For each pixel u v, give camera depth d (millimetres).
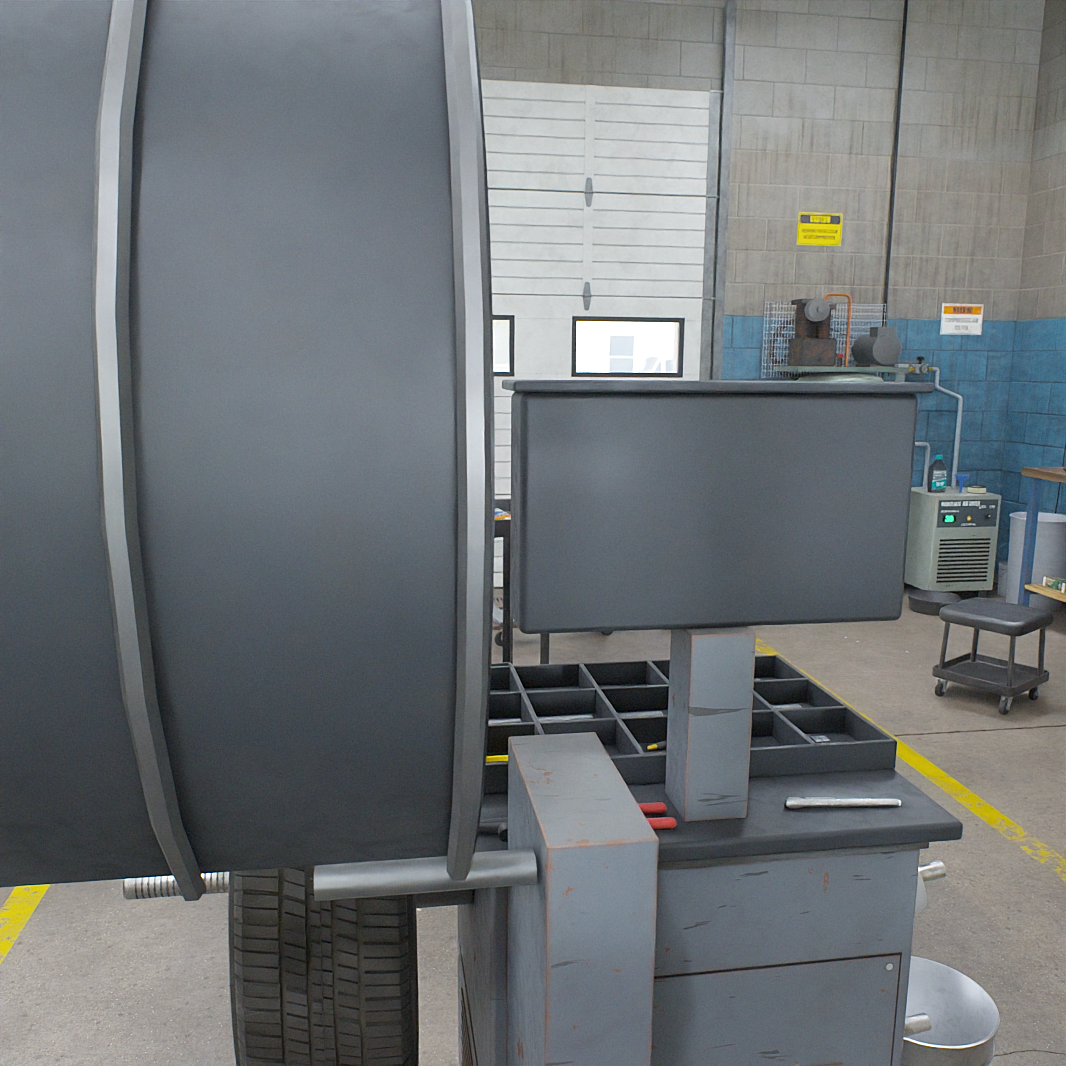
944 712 3986
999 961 2313
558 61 5661
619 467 1079
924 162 6118
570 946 838
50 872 771
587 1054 860
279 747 694
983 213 6239
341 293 621
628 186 5797
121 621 609
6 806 693
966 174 6175
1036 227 6185
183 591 628
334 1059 1024
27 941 2364
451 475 638
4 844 725
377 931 1015
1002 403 6499
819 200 6054
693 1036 1166
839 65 5924
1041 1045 2025
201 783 706
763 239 6042
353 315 621
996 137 6163
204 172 619
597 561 1094
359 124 646
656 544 1102
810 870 1152
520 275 5789
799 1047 1193
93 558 613
